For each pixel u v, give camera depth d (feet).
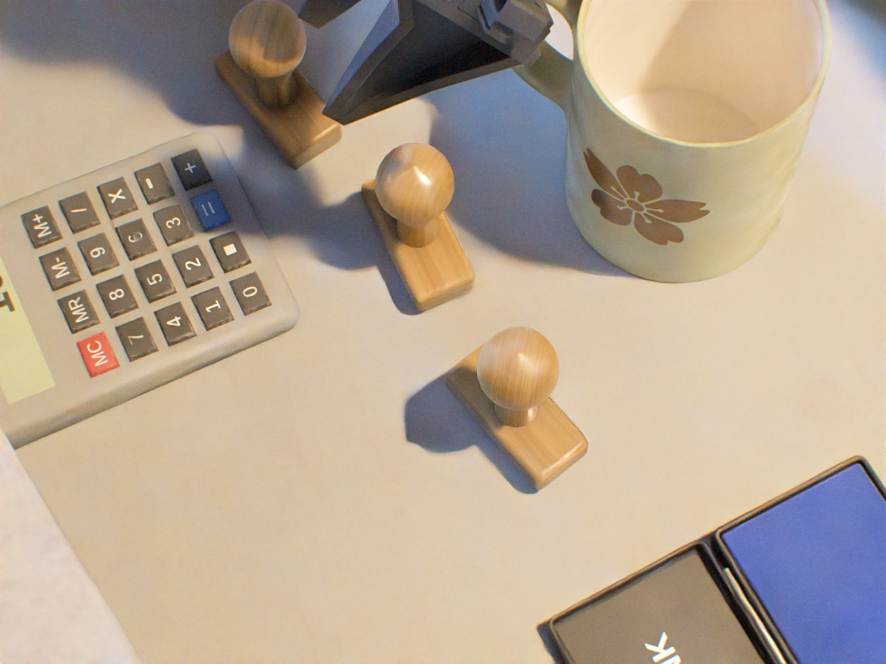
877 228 2.906
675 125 2.966
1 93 3.014
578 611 2.687
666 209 2.675
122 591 2.720
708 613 2.686
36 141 2.982
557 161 2.956
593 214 2.812
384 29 2.390
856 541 2.683
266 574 2.725
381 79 2.471
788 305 2.862
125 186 2.889
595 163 2.688
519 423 2.729
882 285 2.871
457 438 2.794
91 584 1.774
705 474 2.768
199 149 2.926
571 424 2.742
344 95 2.471
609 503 2.755
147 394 2.827
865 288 2.870
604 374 2.827
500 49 2.344
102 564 2.734
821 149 2.956
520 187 2.941
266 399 2.821
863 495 2.707
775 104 2.869
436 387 2.824
